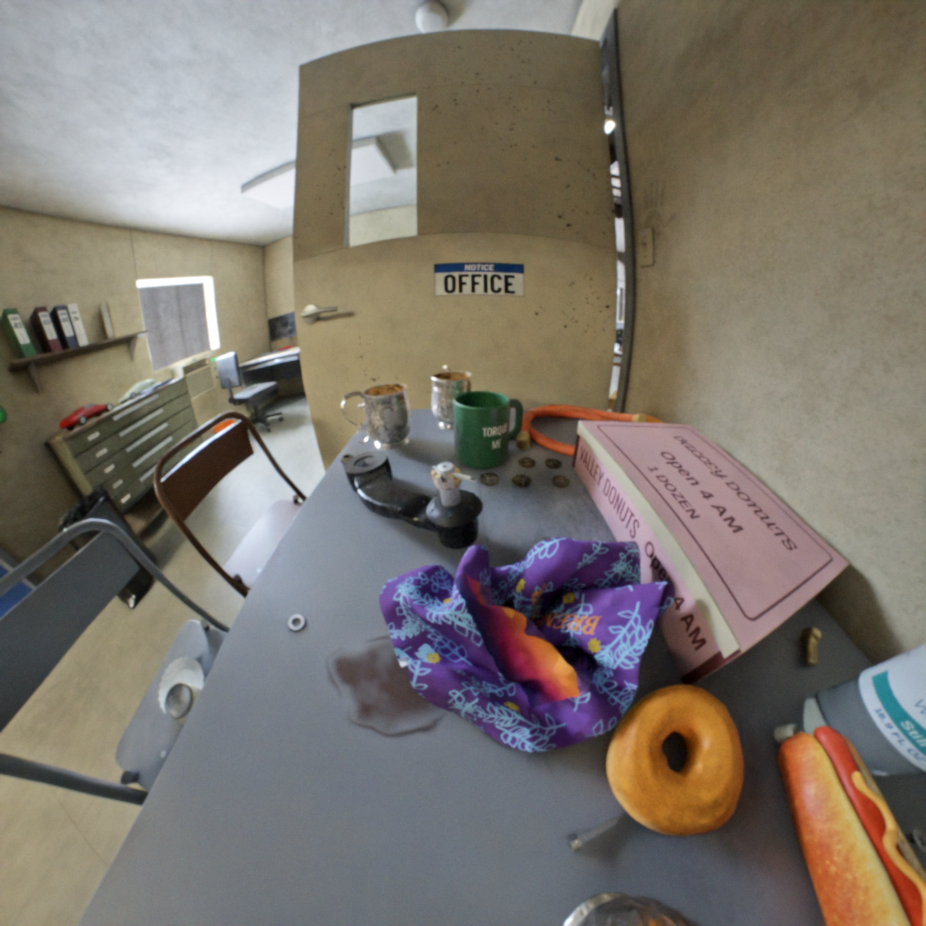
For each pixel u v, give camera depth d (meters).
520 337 0.755
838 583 0.100
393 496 0.307
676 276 0.399
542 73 0.253
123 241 0.666
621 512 0.278
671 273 0.412
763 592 0.108
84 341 0.582
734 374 0.306
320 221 0.559
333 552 0.284
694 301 0.368
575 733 0.104
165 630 0.597
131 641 0.473
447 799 0.081
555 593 0.225
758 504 0.193
